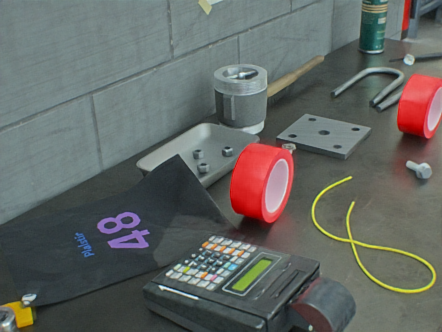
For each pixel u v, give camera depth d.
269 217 0.892
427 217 0.908
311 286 0.680
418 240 0.859
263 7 1.340
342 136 1.132
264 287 0.697
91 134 1.054
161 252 0.854
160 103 1.168
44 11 0.911
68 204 0.978
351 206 0.936
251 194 0.857
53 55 0.946
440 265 0.809
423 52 1.563
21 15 0.883
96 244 0.877
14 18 0.876
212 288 0.712
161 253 0.852
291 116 1.245
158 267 0.824
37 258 0.853
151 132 1.172
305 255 0.838
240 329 0.653
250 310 0.662
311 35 1.534
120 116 1.096
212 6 1.206
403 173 1.025
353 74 1.443
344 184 1.001
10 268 0.835
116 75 1.060
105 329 0.727
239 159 0.873
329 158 1.081
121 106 1.090
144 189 0.989
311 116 1.215
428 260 0.819
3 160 0.929
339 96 1.328
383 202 0.949
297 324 0.678
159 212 0.944
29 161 0.968
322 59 1.441
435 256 0.826
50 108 0.970
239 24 1.291
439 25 4.778
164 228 0.906
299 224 0.905
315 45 1.564
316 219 0.914
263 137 1.165
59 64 0.960
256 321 0.643
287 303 0.671
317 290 0.669
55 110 0.979
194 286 0.722
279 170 0.929
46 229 0.915
